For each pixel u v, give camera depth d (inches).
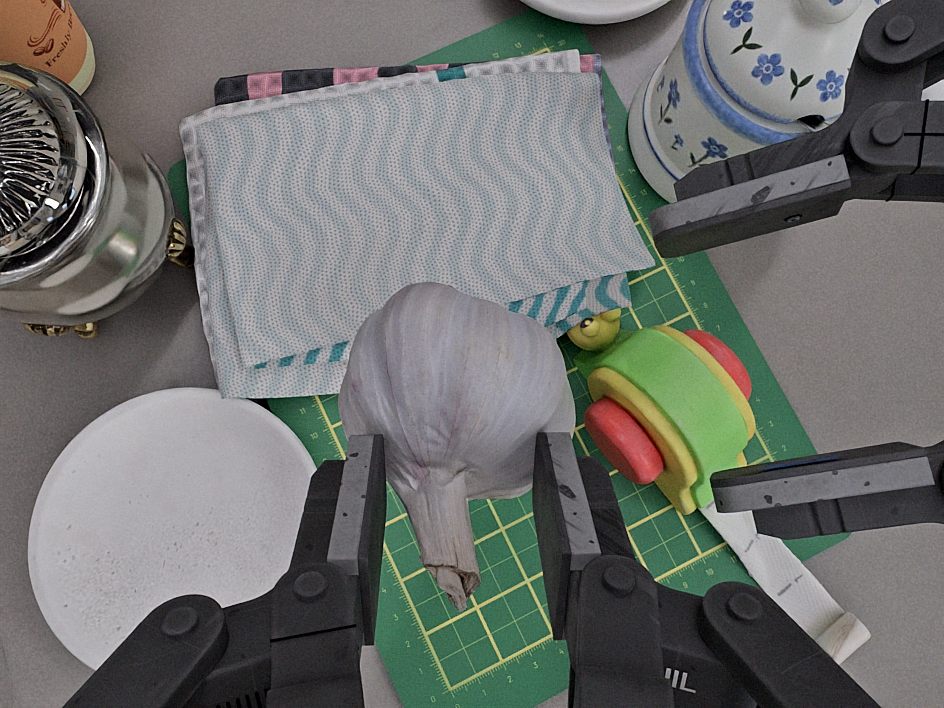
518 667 12.55
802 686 3.95
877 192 5.92
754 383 13.50
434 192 12.90
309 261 12.61
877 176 5.45
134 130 14.06
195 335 13.45
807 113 10.87
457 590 5.36
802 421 13.54
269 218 12.70
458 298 6.30
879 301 13.99
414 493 6.15
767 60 10.59
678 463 11.03
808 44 10.48
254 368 12.53
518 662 12.56
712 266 13.85
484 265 12.73
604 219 13.23
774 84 10.66
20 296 10.93
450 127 13.05
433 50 14.53
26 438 13.12
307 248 12.65
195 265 13.01
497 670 12.53
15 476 13.02
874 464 5.18
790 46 10.51
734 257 14.02
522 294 12.62
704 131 11.85
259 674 4.30
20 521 12.90
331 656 4.04
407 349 5.88
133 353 13.36
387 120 12.93
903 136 5.23
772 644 4.18
